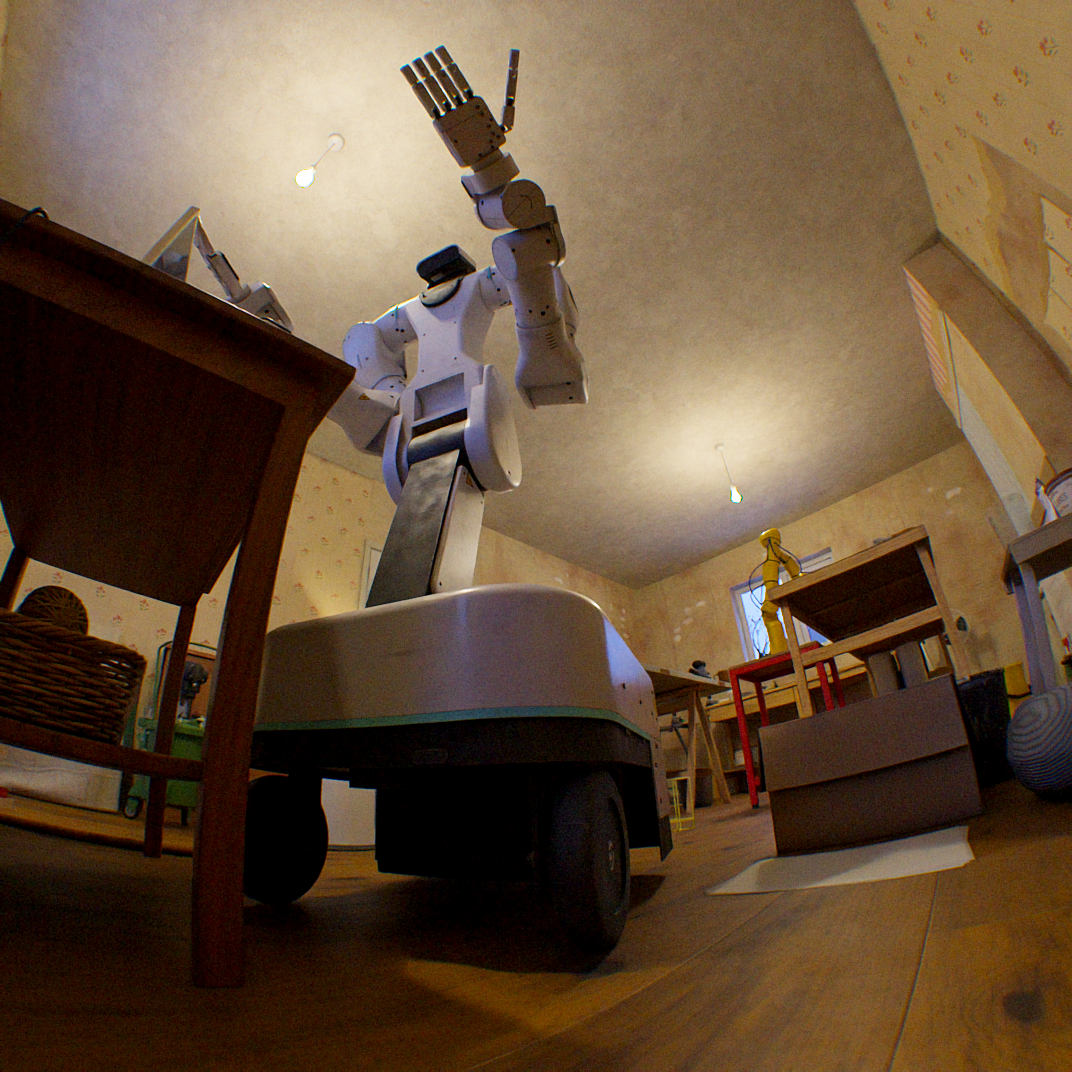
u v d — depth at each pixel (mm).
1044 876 224
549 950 385
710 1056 164
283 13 1135
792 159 1770
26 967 161
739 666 2229
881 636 1238
